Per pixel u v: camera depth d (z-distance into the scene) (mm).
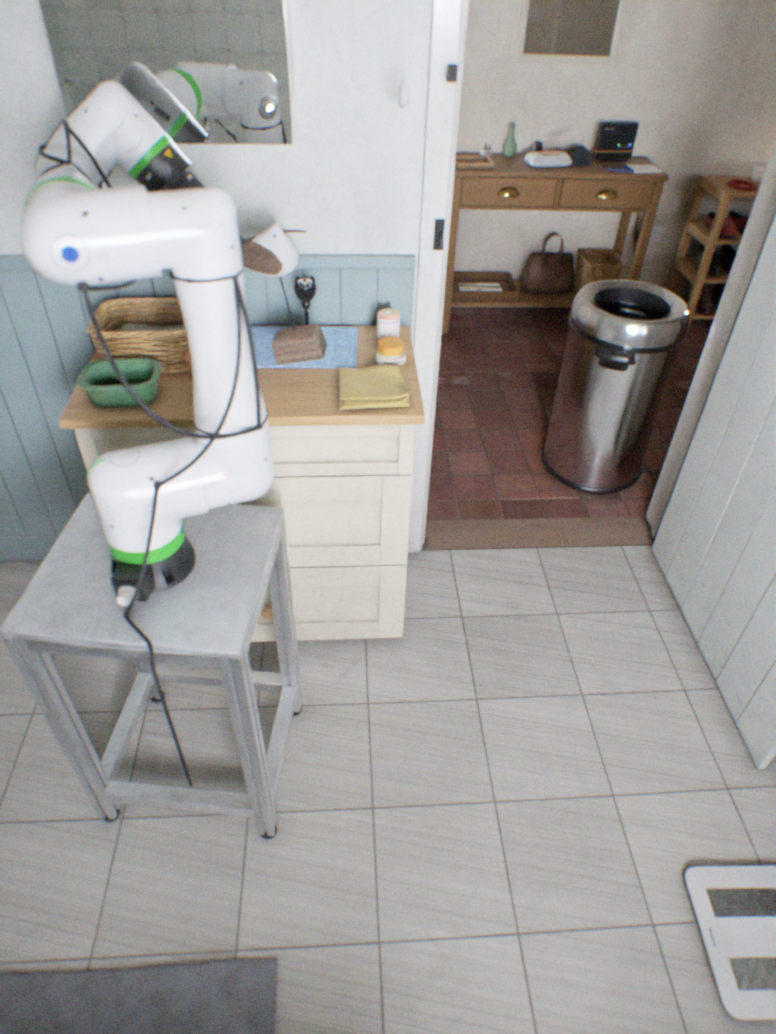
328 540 1767
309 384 1589
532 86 3196
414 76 1474
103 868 1582
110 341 1540
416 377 1627
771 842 1675
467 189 3153
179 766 1779
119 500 1139
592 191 3192
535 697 1971
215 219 980
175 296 1749
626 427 2476
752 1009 1391
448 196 1643
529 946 1490
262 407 1179
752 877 1587
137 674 1820
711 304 3790
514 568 2355
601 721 1918
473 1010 1398
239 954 1461
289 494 1650
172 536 1236
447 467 2767
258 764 1414
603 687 2003
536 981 1441
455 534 2471
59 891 1541
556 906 1553
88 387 1440
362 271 1739
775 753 1756
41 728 1845
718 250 3771
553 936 1506
